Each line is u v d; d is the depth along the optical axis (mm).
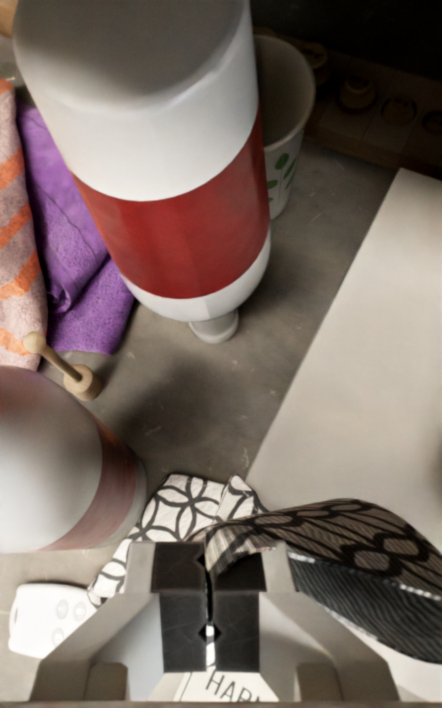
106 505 346
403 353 341
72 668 103
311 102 386
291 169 435
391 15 521
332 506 211
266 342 466
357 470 329
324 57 462
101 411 472
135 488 404
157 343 479
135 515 424
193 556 129
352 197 485
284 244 484
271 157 396
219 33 200
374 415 335
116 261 319
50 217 486
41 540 298
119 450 372
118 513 379
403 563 159
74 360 486
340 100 479
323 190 490
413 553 171
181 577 123
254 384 459
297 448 336
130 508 402
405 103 465
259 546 128
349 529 173
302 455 335
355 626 143
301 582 159
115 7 208
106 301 472
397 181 367
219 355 469
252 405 455
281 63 413
